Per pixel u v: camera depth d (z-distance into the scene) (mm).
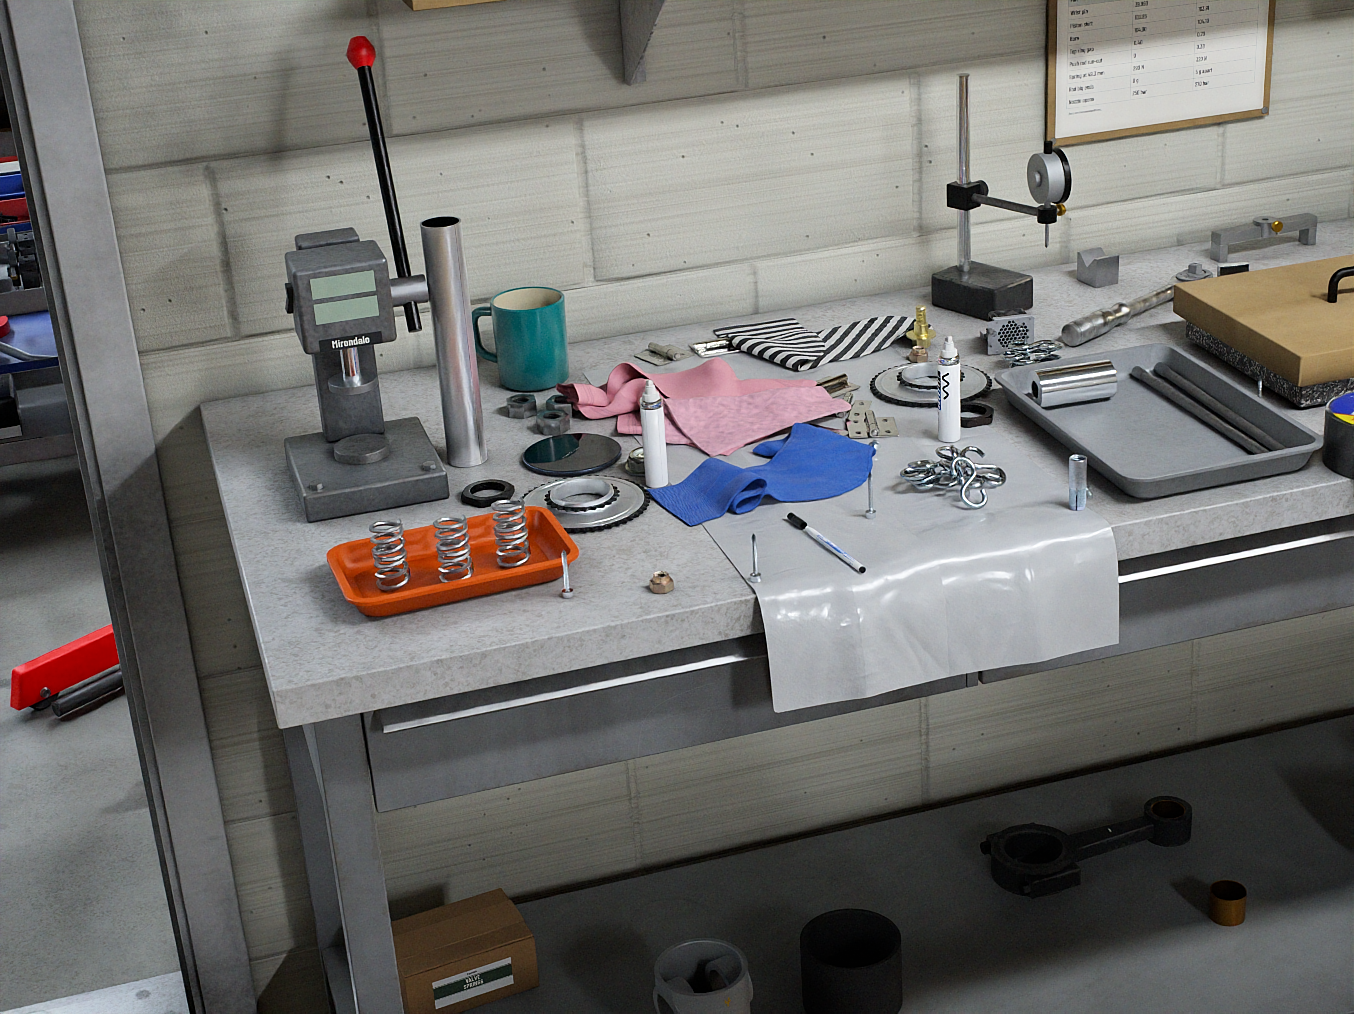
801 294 2459
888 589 1799
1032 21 2411
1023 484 1952
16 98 2110
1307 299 2182
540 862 2662
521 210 2316
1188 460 1975
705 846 2730
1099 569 1852
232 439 2180
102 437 2261
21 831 3179
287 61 2177
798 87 2359
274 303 2273
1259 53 2507
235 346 2280
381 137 2015
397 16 2193
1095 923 2476
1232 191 2582
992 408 2107
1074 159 2498
